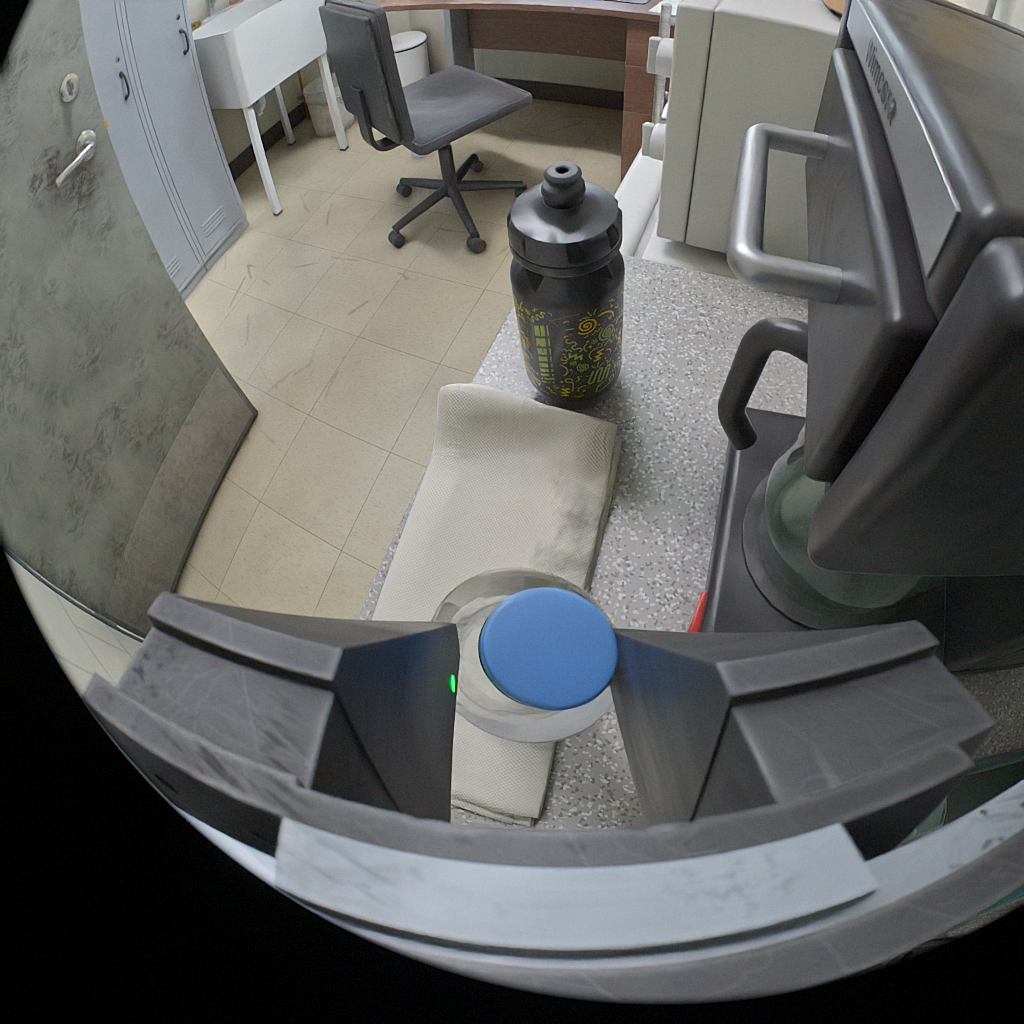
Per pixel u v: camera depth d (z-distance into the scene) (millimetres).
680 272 536
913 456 81
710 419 427
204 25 1440
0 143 268
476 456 372
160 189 1287
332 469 1219
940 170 83
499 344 461
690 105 475
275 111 2225
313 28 1711
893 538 101
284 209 1926
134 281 762
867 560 111
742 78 443
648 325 488
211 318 1498
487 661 90
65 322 549
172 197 1359
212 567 937
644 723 74
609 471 373
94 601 509
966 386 67
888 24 132
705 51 435
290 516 1103
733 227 144
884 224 110
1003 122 91
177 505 912
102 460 653
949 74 105
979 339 64
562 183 297
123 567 657
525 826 202
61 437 522
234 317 1515
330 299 1614
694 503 377
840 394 113
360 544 1096
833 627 280
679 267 541
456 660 106
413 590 300
